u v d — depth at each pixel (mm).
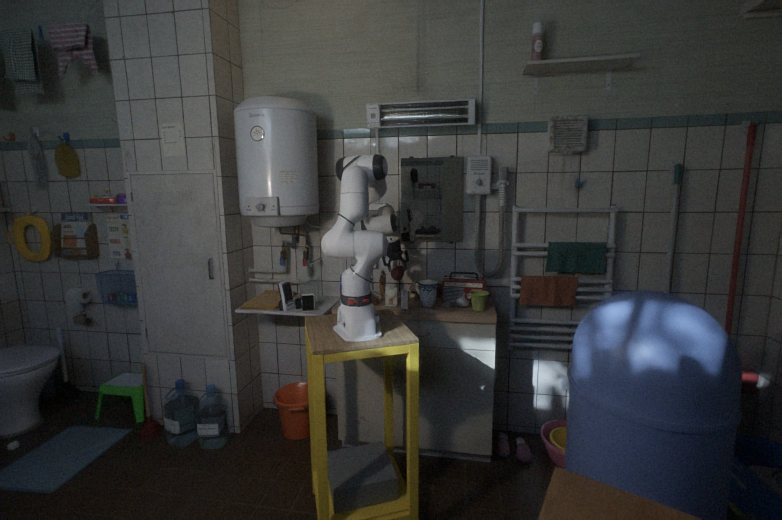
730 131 1879
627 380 1151
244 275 2340
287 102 1884
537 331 2190
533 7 1952
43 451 2196
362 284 1517
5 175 2686
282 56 2219
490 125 2072
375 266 2265
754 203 1907
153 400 2401
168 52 2043
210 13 1981
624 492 814
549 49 1967
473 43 2027
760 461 1848
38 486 1939
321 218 2322
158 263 2242
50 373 2401
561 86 1982
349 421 2094
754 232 1925
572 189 2046
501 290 2193
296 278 2409
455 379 1950
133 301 2543
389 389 1845
